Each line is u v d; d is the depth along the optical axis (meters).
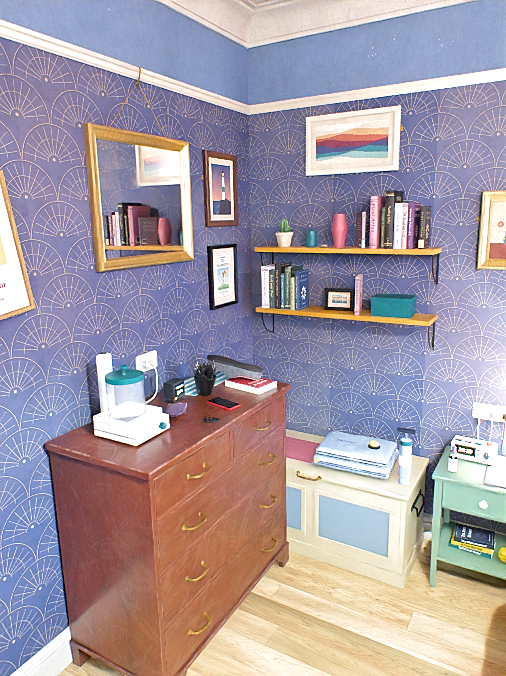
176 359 2.575
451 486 2.364
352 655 2.135
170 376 2.546
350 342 2.901
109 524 1.834
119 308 2.200
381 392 2.868
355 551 2.603
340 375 2.973
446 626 2.277
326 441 2.765
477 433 2.569
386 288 2.736
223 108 2.720
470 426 2.660
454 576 2.590
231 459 2.130
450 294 2.580
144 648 1.876
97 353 2.116
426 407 2.757
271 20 2.707
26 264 1.792
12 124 1.698
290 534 2.796
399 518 2.451
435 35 2.385
